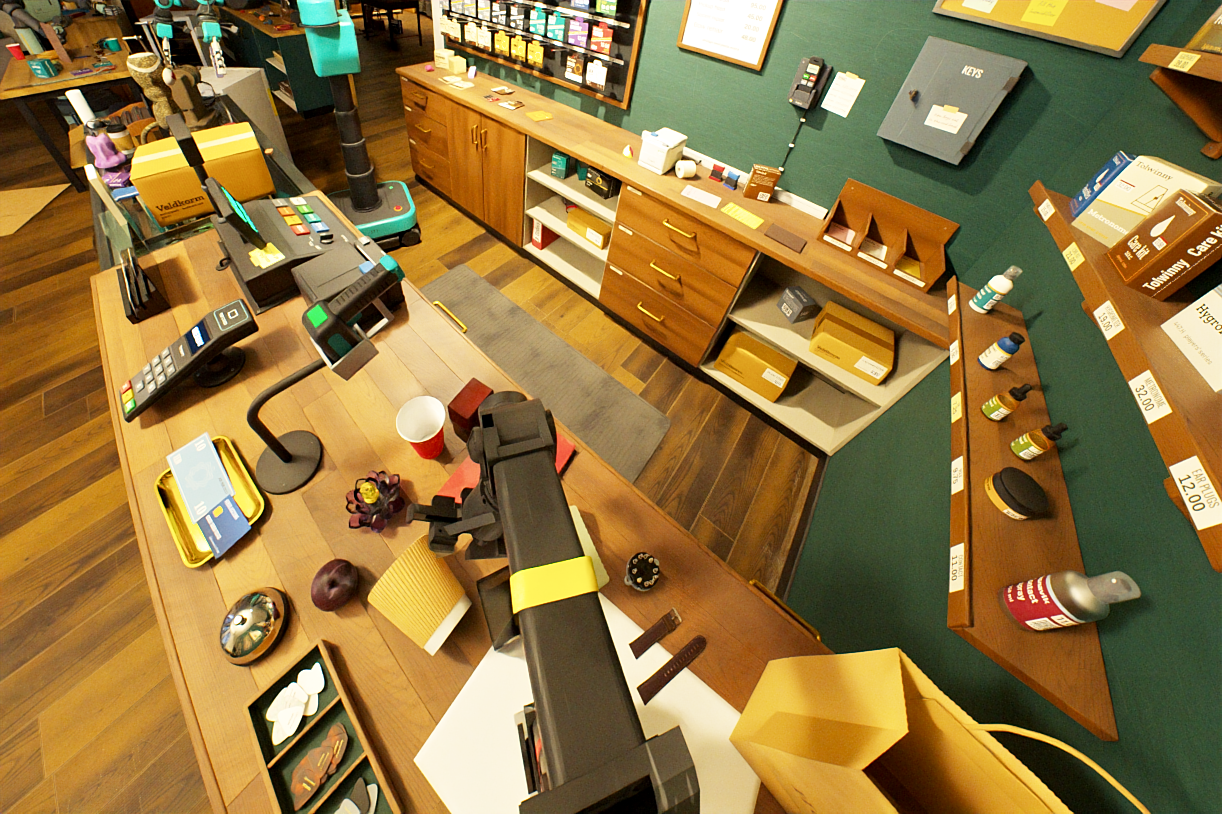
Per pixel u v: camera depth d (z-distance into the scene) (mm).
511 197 2269
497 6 2066
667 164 1681
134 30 5677
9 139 3043
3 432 1306
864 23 1201
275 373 750
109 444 1348
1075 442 564
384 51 6046
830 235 1382
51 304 1796
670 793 149
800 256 1328
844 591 919
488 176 2337
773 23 1368
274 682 404
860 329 1453
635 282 1886
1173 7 760
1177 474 280
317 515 570
